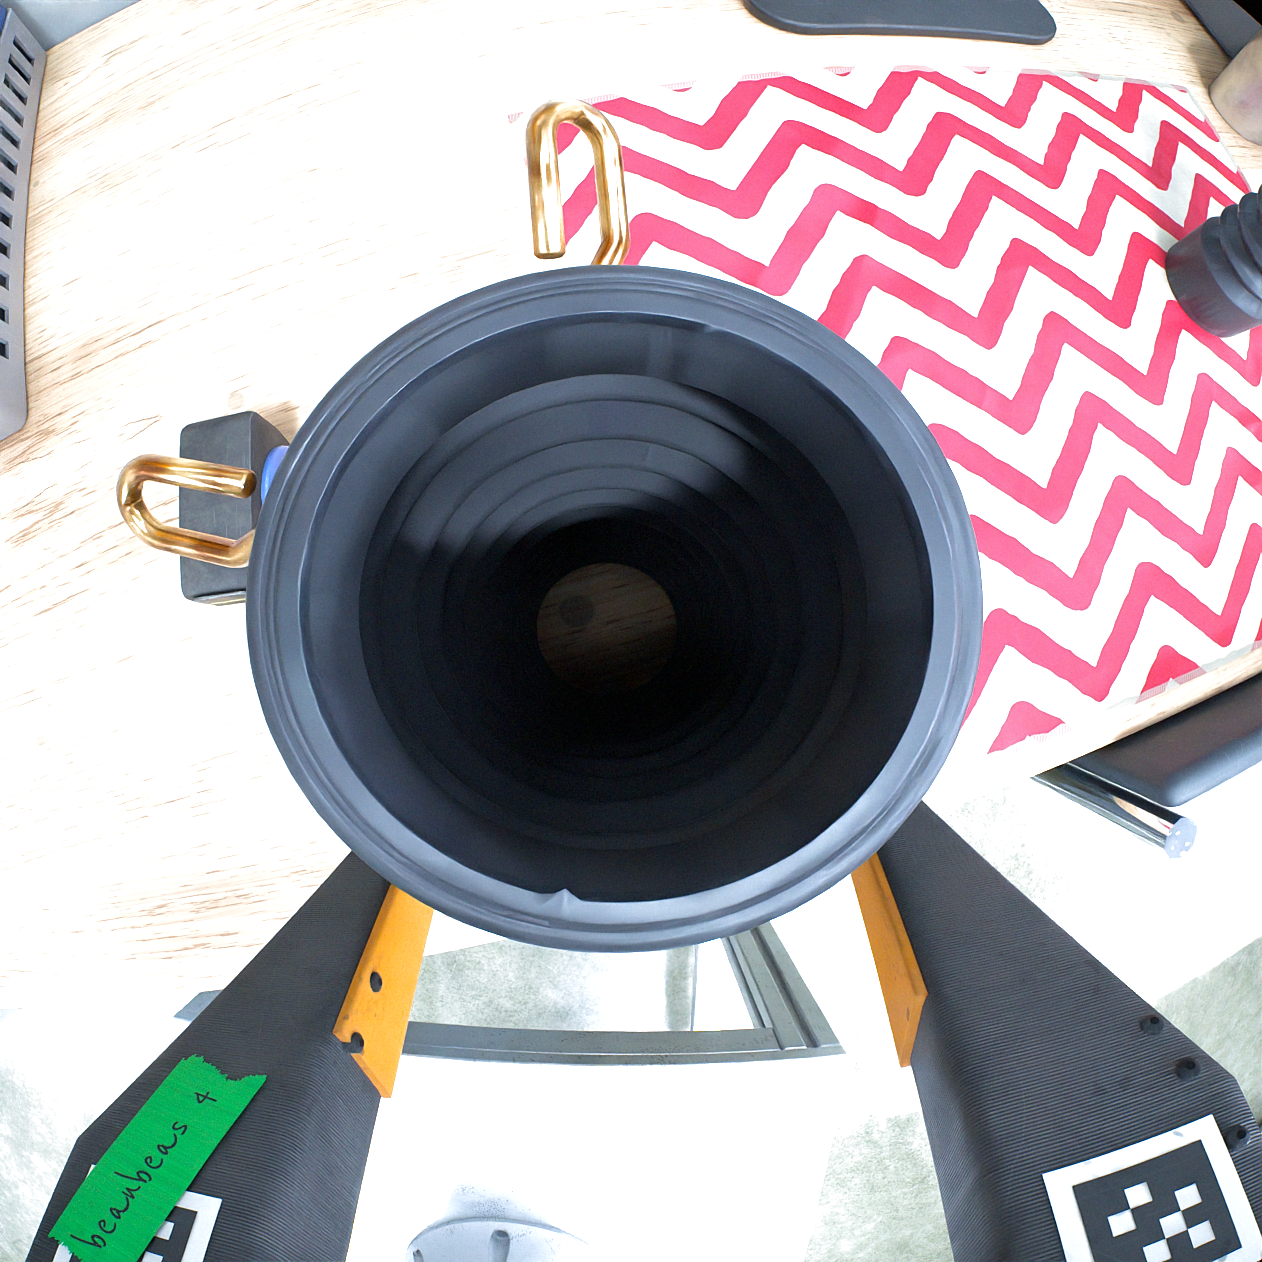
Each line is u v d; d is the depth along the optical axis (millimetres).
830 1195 1094
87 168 323
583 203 326
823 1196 1093
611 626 329
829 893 1086
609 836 82
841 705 81
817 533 96
